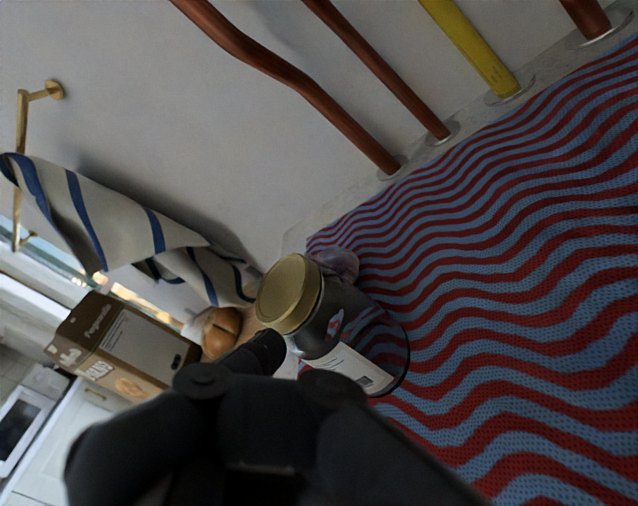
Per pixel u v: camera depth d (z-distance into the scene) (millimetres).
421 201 266
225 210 504
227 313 523
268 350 114
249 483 62
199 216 533
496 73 249
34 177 436
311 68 320
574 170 174
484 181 222
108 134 463
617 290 129
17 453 1405
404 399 173
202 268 530
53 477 1338
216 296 486
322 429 57
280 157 405
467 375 155
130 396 595
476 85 289
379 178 342
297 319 164
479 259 188
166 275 592
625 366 114
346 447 51
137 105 413
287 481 63
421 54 285
